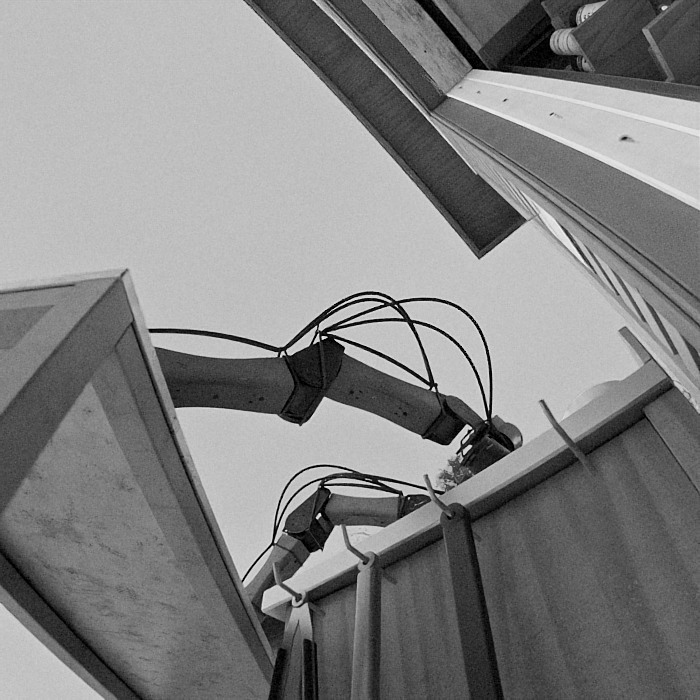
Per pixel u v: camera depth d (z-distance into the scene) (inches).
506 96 36.61
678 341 22.68
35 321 10.72
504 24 51.97
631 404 15.99
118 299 11.26
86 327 9.75
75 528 17.20
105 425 14.11
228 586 18.12
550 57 66.50
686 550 12.31
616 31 35.11
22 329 10.84
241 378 22.00
